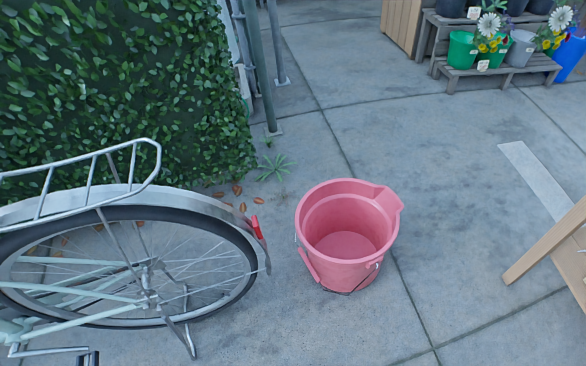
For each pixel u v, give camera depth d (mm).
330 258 861
